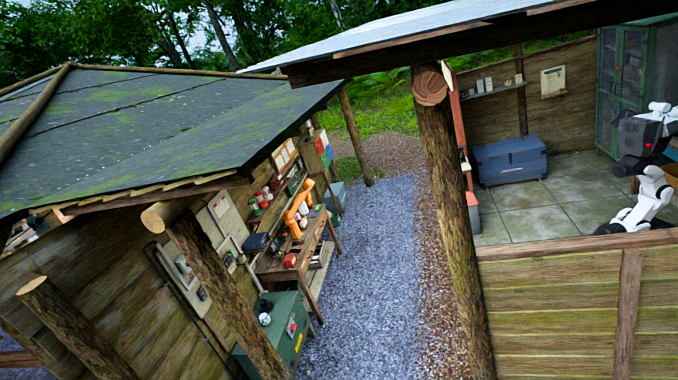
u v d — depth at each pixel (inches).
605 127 161.64
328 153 204.40
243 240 123.57
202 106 139.51
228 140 70.02
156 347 83.61
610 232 111.45
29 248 65.71
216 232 110.29
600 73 156.37
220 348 104.62
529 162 168.75
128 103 132.63
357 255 166.77
